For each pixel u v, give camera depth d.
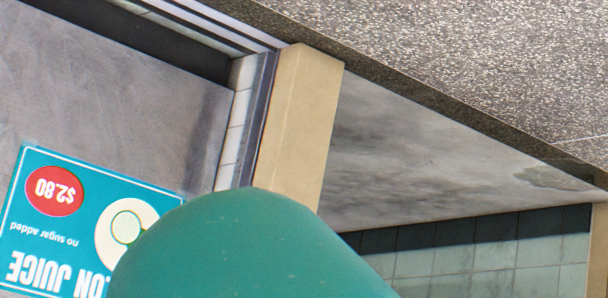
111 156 2.947
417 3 2.868
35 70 2.845
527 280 4.237
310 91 3.143
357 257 0.105
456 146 3.794
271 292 0.096
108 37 3.037
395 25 2.998
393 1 2.872
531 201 4.250
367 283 0.100
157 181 3.026
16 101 2.796
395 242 4.719
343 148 3.937
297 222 0.104
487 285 4.346
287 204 0.107
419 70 3.251
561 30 2.918
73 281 2.813
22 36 2.838
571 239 4.183
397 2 2.875
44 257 2.773
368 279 0.101
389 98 3.470
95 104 2.942
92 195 2.889
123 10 3.083
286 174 3.035
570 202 4.210
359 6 2.919
